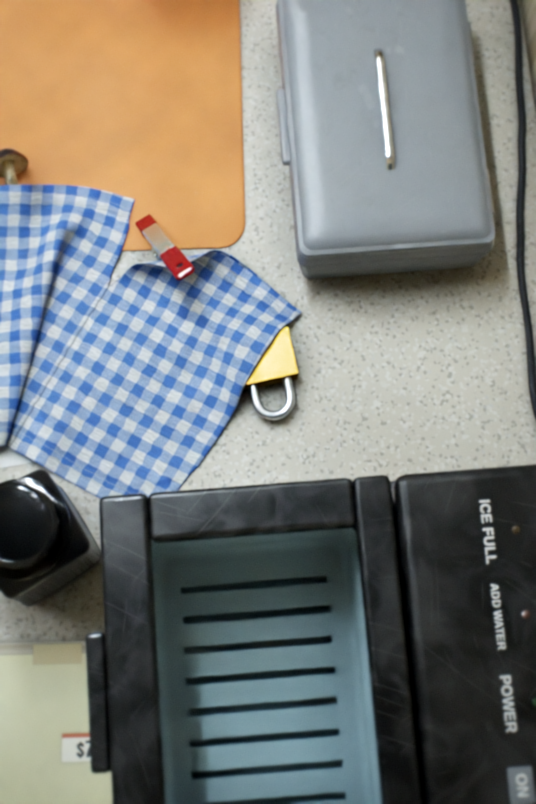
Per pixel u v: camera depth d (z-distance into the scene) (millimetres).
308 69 1104
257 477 1101
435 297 1141
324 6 1119
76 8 1207
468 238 1072
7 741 1041
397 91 1100
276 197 1164
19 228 1144
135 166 1168
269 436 1110
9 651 1058
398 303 1140
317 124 1092
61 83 1188
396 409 1116
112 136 1176
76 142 1174
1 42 1198
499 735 745
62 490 1052
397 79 1103
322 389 1120
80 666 1055
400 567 782
